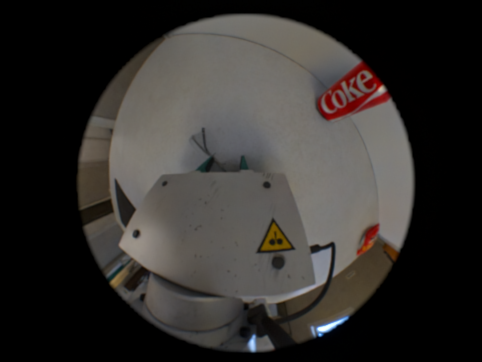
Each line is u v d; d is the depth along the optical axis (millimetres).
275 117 120
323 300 617
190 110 119
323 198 151
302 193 150
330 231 174
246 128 127
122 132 122
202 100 115
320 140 124
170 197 54
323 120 114
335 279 787
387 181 86
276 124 123
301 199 153
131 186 166
